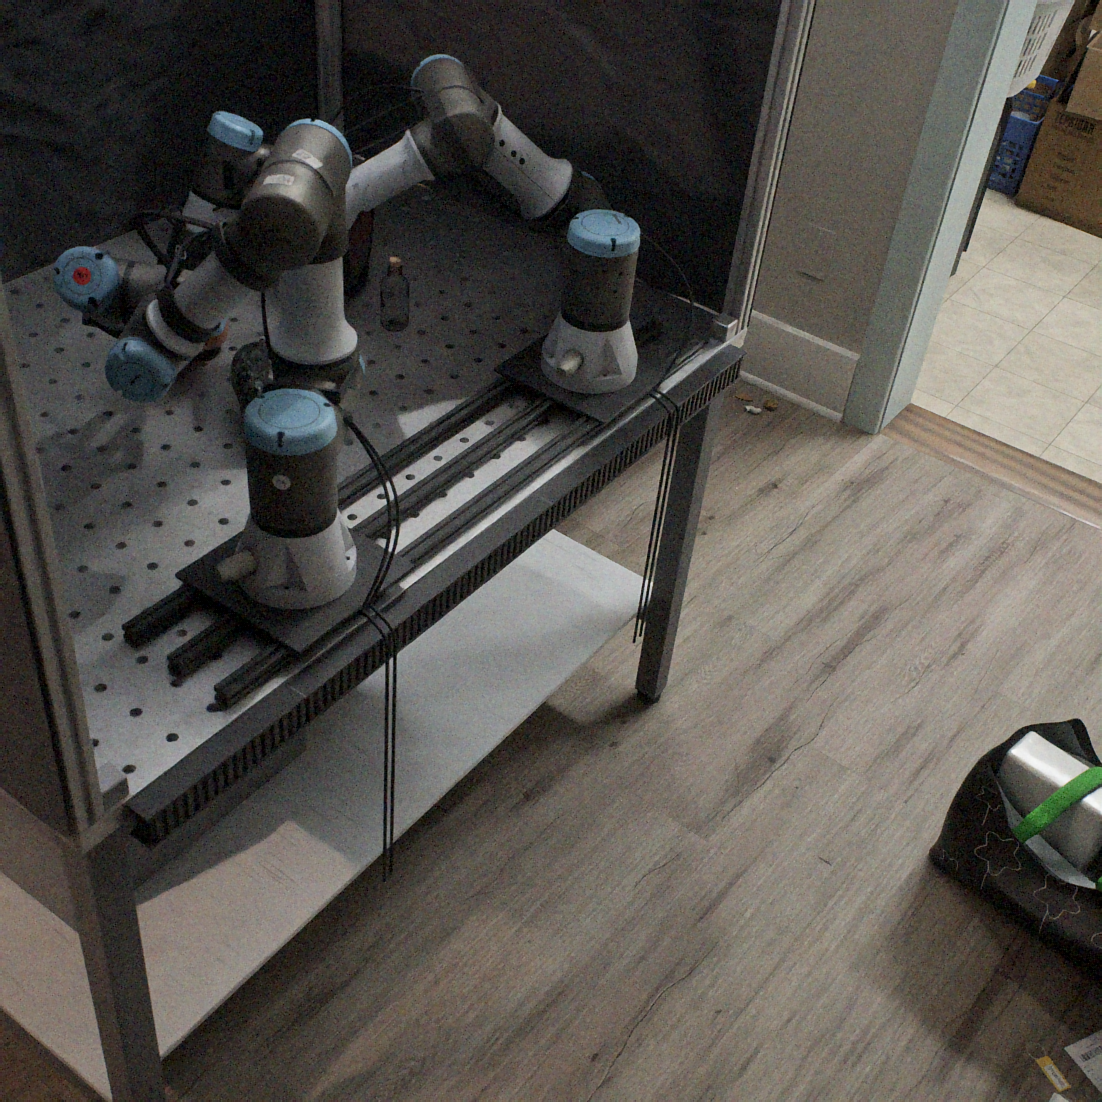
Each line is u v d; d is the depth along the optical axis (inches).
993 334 141.41
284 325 56.59
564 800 91.51
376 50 86.87
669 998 81.24
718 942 84.36
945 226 114.53
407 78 86.34
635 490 117.26
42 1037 66.61
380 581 57.87
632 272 69.17
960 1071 79.53
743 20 71.30
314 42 87.94
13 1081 74.63
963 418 129.52
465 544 63.73
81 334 73.77
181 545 61.93
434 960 81.80
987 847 86.21
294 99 88.48
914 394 131.94
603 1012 80.20
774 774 94.76
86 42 74.65
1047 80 170.61
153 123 80.46
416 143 63.93
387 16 84.89
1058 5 126.84
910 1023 81.48
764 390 130.42
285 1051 76.90
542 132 82.17
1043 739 84.33
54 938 70.53
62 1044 66.42
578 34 77.56
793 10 68.28
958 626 107.71
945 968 84.47
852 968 83.86
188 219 51.34
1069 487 122.30
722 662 102.51
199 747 53.50
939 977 83.97
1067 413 131.51
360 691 84.69
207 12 80.26
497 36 80.76
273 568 57.04
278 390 55.53
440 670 86.58
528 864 87.44
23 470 40.31
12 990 68.29
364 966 81.14
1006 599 110.60
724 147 75.51
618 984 81.63
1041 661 105.53
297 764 80.03
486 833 88.97
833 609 107.97
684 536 88.33
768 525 115.18
